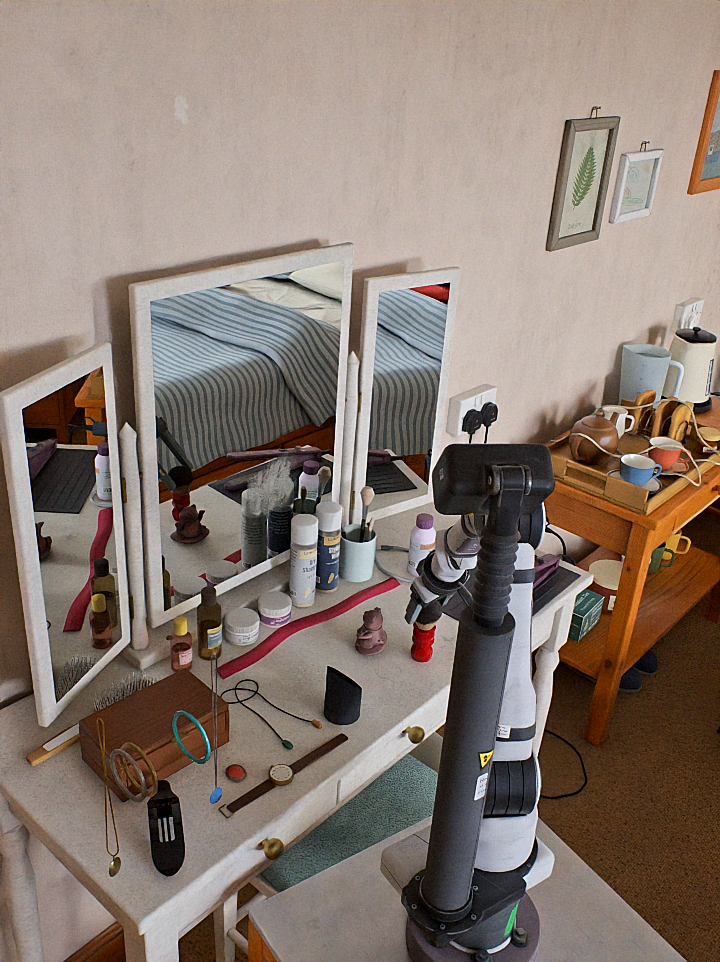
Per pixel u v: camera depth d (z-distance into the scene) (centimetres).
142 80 122.7
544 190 208.3
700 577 288.2
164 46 123.4
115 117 121.6
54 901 167.1
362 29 149.2
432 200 178.7
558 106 200.5
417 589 139.8
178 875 115.2
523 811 104.3
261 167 143.4
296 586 165.4
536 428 247.3
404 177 170.0
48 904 166.2
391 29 154.2
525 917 118.5
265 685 148.0
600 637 256.8
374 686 149.5
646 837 222.5
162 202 131.8
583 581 181.5
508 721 101.2
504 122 187.6
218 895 126.0
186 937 191.2
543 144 201.3
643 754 247.7
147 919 109.6
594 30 200.8
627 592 227.0
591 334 252.6
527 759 104.0
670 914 203.7
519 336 223.0
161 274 136.1
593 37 201.4
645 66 223.2
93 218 124.4
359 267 169.3
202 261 141.1
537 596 175.1
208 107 132.1
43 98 113.3
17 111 111.5
